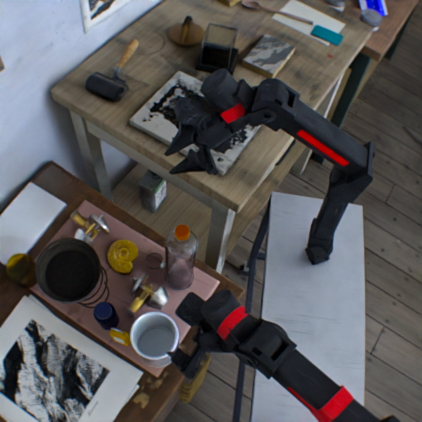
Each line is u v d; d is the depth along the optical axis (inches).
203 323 31.50
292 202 52.15
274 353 27.03
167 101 45.11
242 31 52.73
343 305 46.50
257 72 49.32
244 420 62.77
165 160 42.60
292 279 47.51
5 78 40.20
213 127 33.09
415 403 65.32
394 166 87.68
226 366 66.49
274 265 48.14
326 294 46.97
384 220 81.26
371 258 77.25
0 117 42.55
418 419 64.08
